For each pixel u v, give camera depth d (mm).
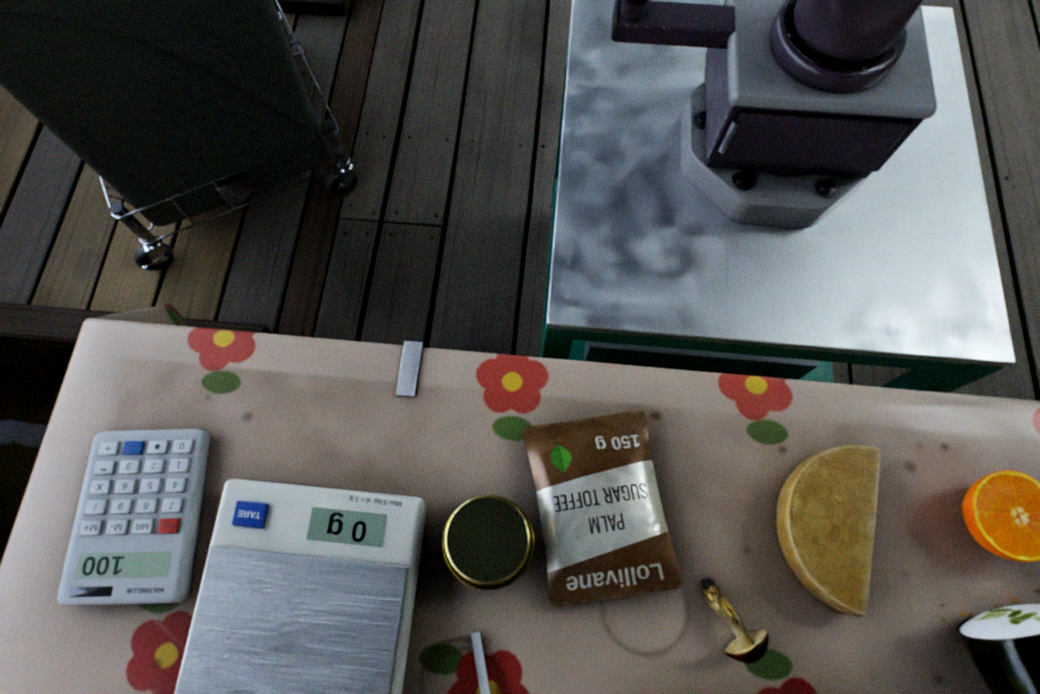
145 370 599
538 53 1711
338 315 1464
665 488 555
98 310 1480
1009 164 1569
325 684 475
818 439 567
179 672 486
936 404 576
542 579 532
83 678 513
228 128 1244
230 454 571
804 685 502
